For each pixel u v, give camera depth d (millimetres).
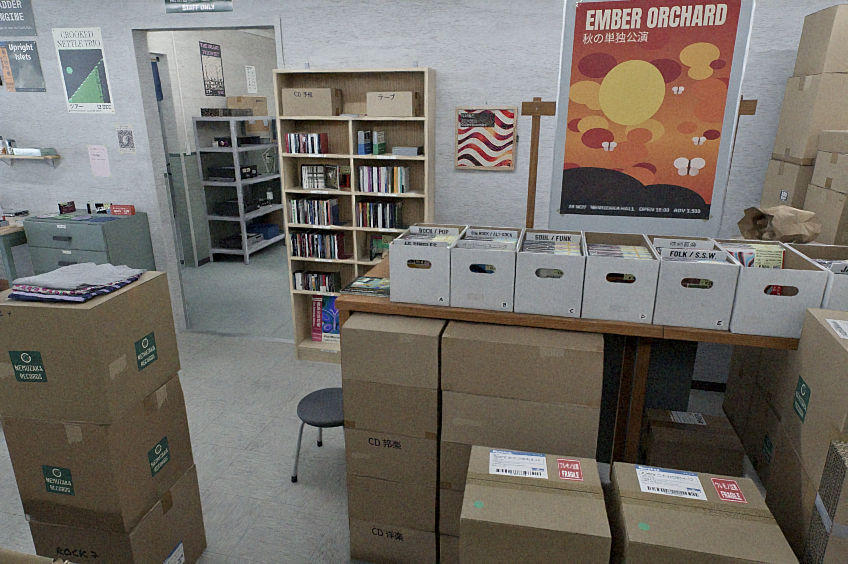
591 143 2001
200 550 2059
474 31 2977
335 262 3362
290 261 3432
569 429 1676
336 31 3151
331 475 2503
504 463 1471
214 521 2232
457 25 2989
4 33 3662
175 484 1886
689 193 1962
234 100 5903
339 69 3006
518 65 2975
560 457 1500
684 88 1892
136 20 3420
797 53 2491
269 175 6203
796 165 2354
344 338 1772
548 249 1775
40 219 3564
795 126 2407
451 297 1794
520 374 1663
